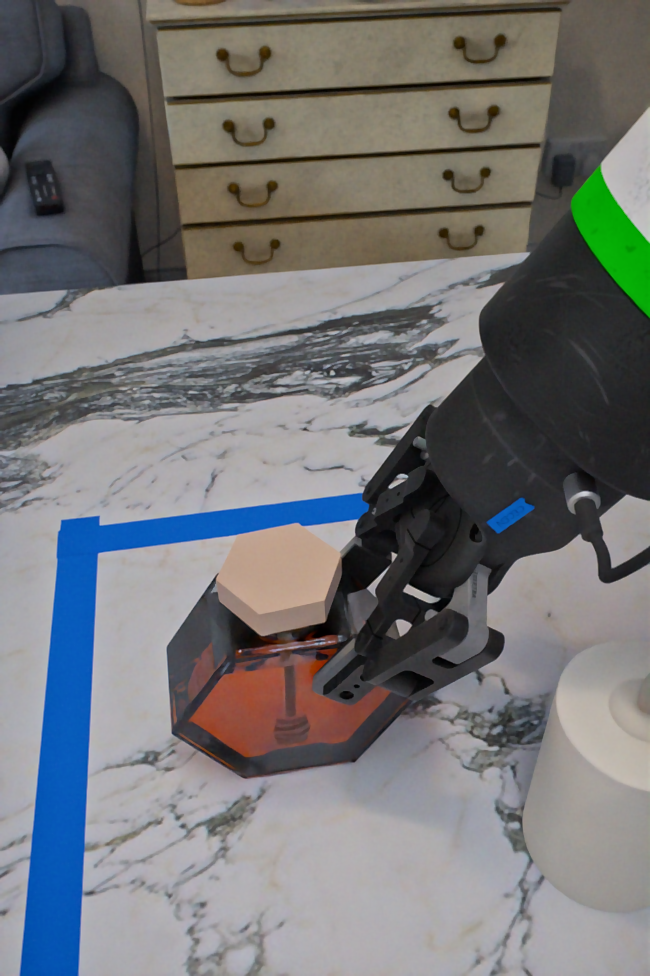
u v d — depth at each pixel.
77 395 0.713
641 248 0.270
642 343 0.277
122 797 0.459
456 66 1.702
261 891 0.423
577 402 0.293
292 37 1.634
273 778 0.466
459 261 0.864
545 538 0.342
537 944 0.404
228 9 1.599
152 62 2.068
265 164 1.787
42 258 1.435
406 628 0.537
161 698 0.503
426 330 0.776
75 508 0.617
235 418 0.688
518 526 0.336
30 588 0.564
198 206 1.827
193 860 0.434
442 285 0.831
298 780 0.465
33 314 0.803
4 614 0.549
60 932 0.410
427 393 0.709
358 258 1.945
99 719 0.493
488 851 0.436
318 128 1.744
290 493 0.625
